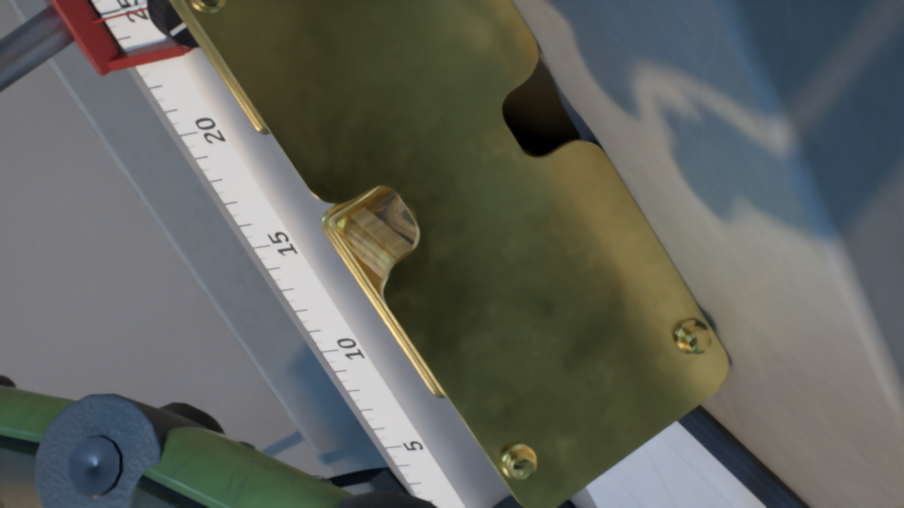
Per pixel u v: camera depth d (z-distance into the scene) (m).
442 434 0.724
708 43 0.271
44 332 0.963
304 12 0.342
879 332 0.292
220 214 0.947
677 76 0.293
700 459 0.428
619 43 0.309
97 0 0.617
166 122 0.664
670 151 0.322
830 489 0.368
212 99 0.635
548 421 0.366
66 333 0.968
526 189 0.357
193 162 0.669
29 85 0.910
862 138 0.276
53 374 0.973
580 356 0.366
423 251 0.355
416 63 0.348
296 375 1.000
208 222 0.946
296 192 0.661
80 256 0.955
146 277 0.975
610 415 0.369
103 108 0.900
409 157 0.351
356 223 0.414
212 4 0.333
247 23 0.339
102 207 0.950
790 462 0.383
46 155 0.928
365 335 0.694
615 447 0.371
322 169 0.347
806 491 0.386
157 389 1.002
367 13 0.344
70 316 0.965
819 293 0.298
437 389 0.435
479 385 0.362
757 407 0.379
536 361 0.364
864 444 0.328
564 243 0.361
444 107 0.351
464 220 0.355
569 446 0.368
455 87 0.351
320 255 0.674
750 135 0.280
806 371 0.332
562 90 0.359
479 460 0.736
